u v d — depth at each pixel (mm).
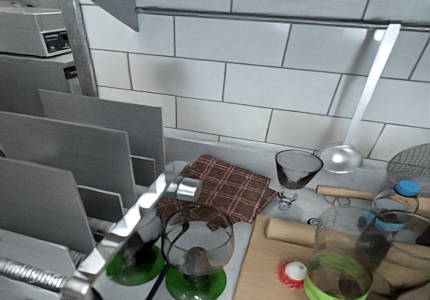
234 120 622
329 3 447
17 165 224
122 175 312
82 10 565
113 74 636
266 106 581
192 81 593
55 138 305
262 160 626
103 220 328
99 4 436
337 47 481
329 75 511
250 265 432
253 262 437
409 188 410
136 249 309
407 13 428
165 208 366
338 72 506
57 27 1609
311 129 584
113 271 269
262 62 530
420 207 493
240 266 450
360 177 584
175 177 375
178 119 662
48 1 2098
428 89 482
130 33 567
